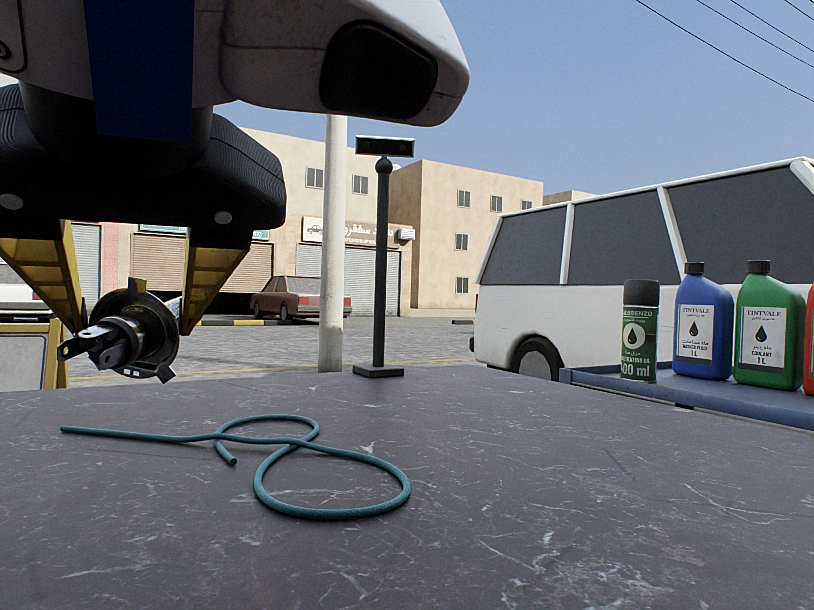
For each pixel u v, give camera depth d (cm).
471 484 33.9
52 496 30.0
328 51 11.8
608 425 51.0
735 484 35.4
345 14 11.2
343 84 12.6
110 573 22.1
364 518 28.3
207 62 10.7
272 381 70.0
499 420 51.7
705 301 103.2
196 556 23.8
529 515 29.4
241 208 17.4
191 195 16.3
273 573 22.5
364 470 36.0
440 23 13.7
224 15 10.1
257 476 32.8
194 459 37.2
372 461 37.1
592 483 34.8
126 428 44.8
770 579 23.3
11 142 13.8
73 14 9.0
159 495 30.6
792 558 25.2
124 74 9.6
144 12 9.0
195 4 9.6
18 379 128.1
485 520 28.5
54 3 8.8
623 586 22.3
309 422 47.6
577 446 43.4
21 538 24.9
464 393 65.5
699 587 22.4
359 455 38.0
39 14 8.9
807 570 24.1
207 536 25.7
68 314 21.5
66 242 18.2
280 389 64.5
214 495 30.8
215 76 11.0
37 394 57.3
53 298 20.3
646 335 95.6
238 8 9.9
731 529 28.3
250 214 17.8
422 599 20.9
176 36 9.4
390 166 77.8
